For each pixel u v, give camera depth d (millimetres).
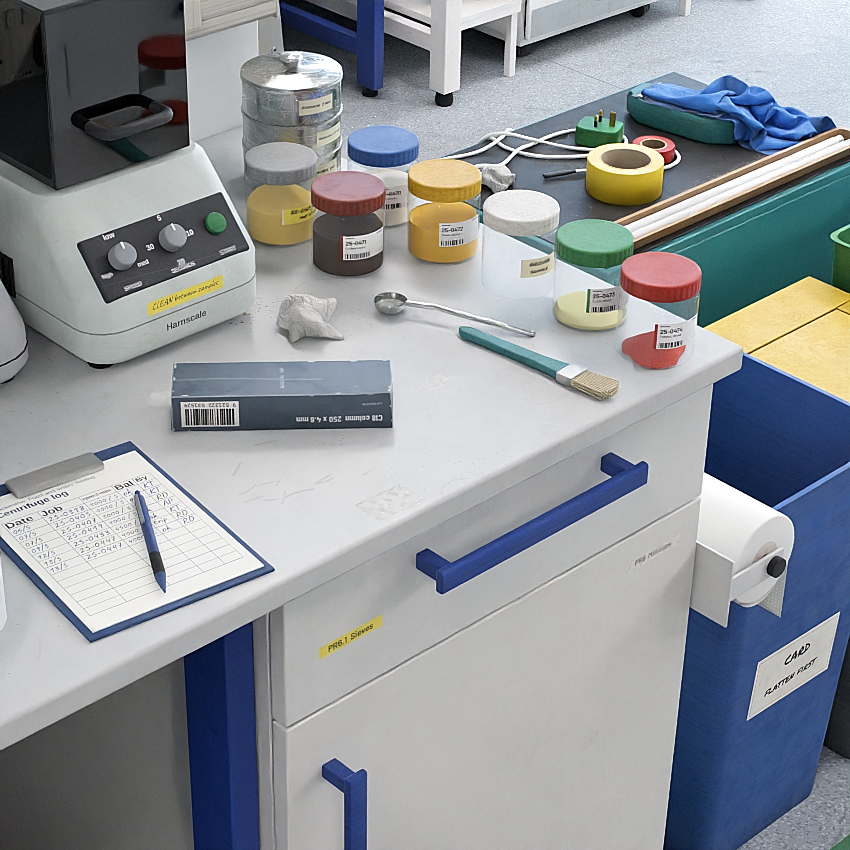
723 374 1896
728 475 2666
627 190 2916
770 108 3146
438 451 1738
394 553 1709
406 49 4978
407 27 4672
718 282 2949
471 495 1700
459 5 4564
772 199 2964
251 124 2126
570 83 4813
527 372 1854
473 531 1774
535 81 4819
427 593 1764
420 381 1837
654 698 2107
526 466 1738
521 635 1890
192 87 2245
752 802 2596
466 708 1875
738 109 3091
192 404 1743
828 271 3148
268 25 2411
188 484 1688
